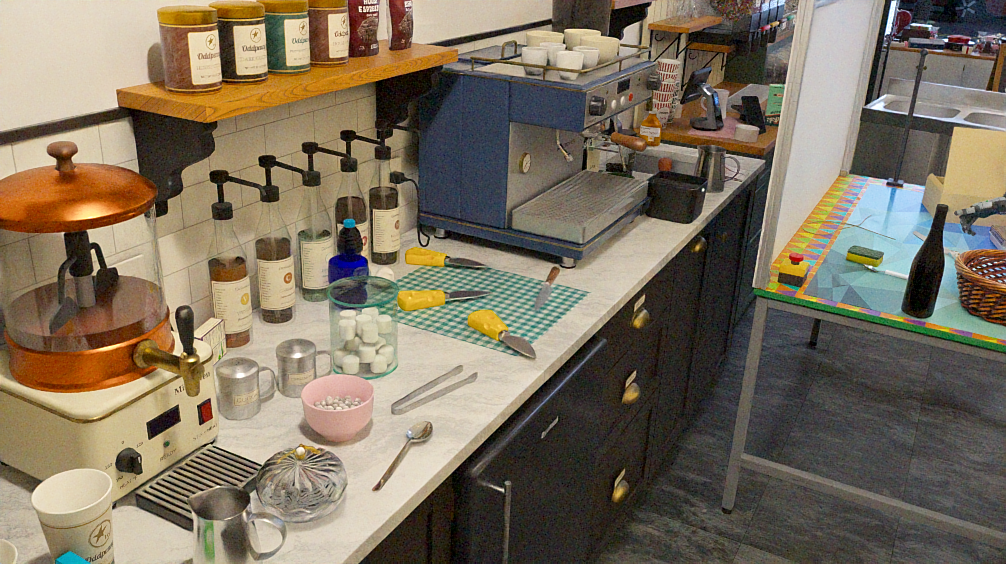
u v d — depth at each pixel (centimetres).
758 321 250.4
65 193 113.9
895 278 257.1
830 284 250.9
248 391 145.6
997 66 695.4
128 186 119.2
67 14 134.4
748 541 265.2
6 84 128.3
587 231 209.4
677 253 242.6
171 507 122.1
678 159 320.0
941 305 240.5
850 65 315.7
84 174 118.3
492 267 212.6
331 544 119.9
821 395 347.6
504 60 202.3
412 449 141.4
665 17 372.2
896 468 303.5
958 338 224.7
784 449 311.6
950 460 309.3
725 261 305.6
